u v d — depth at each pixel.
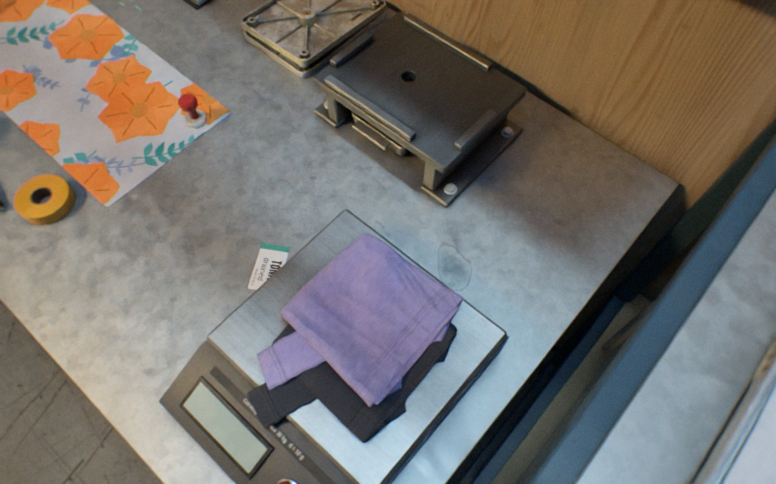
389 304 0.614
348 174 0.816
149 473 1.462
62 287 0.730
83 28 0.953
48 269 0.742
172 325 0.707
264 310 0.634
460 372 0.602
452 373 0.602
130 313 0.714
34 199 0.778
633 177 0.818
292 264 0.661
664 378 0.417
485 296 0.728
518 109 0.876
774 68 0.628
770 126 0.628
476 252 0.758
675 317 0.445
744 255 0.466
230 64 0.917
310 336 0.590
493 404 0.664
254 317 0.630
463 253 0.757
